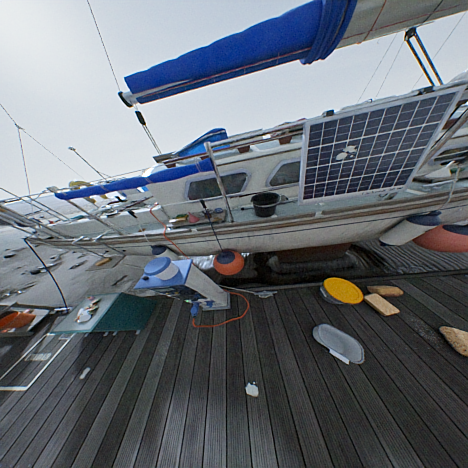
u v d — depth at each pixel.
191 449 0.698
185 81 1.067
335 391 0.773
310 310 1.169
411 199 0.738
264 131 0.509
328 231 0.977
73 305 1.734
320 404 0.745
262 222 0.874
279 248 1.318
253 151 0.961
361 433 0.652
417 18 0.891
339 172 0.565
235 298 1.400
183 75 1.030
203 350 1.060
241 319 1.209
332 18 0.823
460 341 0.796
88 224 1.317
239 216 1.039
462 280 1.156
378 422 0.669
